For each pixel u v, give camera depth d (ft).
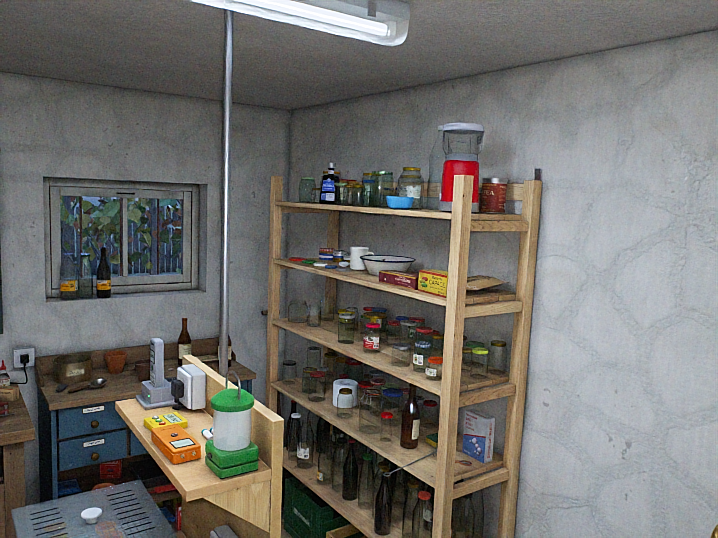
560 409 6.613
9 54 7.404
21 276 9.095
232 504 3.790
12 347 9.152
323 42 6.163
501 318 7.259
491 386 7.446
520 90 6.905
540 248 6.769
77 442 8.503
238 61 7.246
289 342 11.773
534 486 6.945
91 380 9.213
